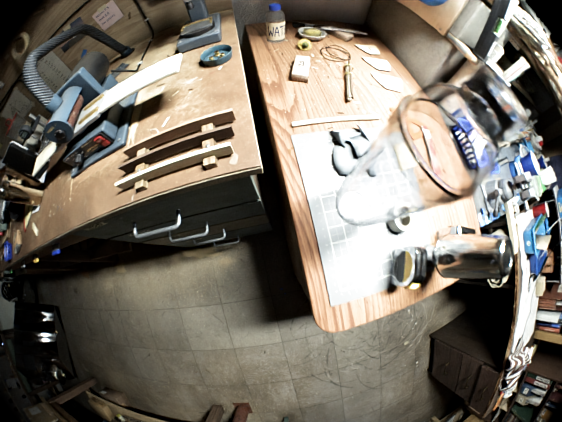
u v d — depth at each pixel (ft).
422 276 0.721
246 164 0.741
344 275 0.937
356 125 1.072
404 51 1.075
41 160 0.520
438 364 2.667
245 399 3.086
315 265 0.955
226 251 3.554
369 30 1.307
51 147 0.528
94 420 2.329
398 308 0.918
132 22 0.685
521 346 0.822
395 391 3.050
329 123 1.071
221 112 0.686
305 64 1.065
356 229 0.970
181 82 0.824
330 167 1.017
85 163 0.720
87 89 0.485
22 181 0.462
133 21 0.680
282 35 1.120
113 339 3.195
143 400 2.923
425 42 0.786
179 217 1.091
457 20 0.350
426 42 0.777
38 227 0.703
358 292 0.924
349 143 1.002
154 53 0.904
